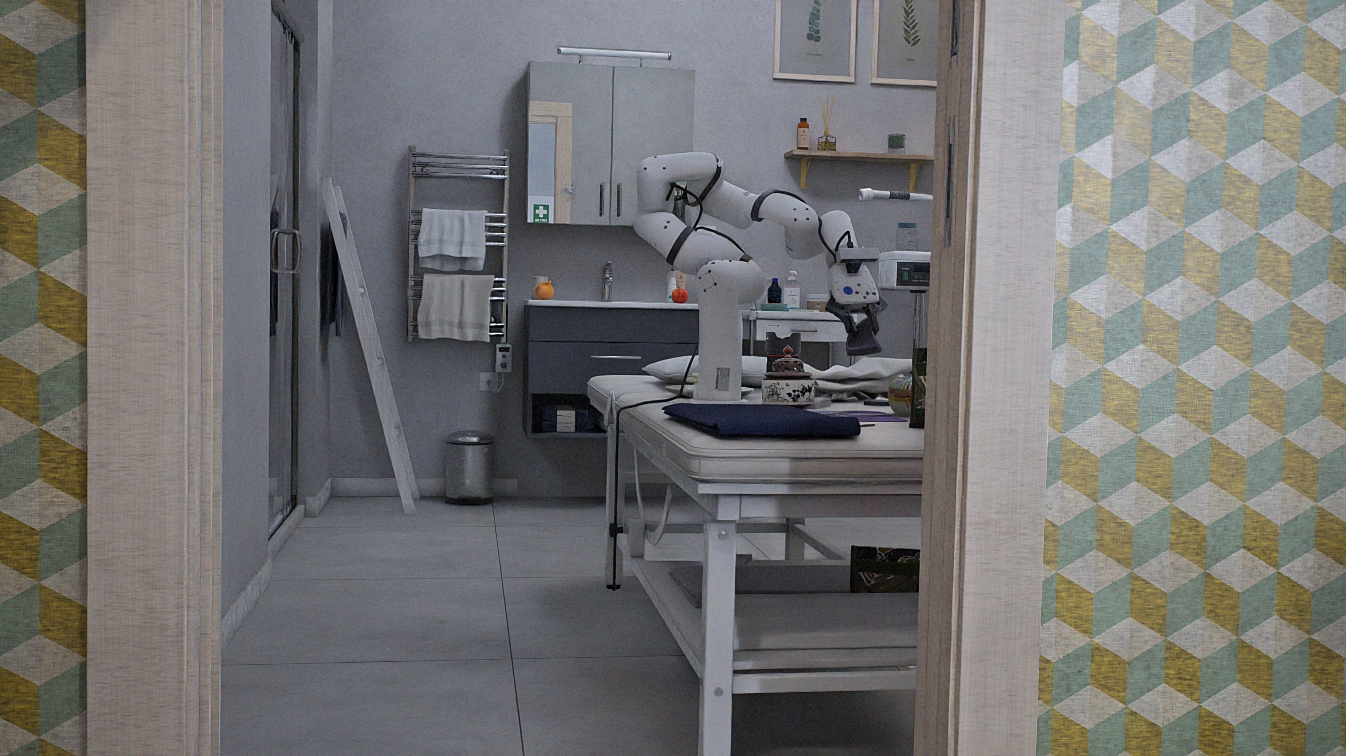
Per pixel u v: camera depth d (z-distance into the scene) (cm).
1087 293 160.5
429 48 539.8
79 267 142.1
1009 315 157.6
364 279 541.2
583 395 556.9
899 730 259.4
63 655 144.3
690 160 288.2
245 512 337.2
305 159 484.7
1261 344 164.5
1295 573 167.1
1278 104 162.9
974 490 158.2
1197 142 161.5
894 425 240.0
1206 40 160.9
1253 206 163.2
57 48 140.5
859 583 263.2
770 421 214.3
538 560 420.4
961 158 159.3
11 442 142.1
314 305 488.3
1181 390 163.2
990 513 158.7
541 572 401.9
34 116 140.5
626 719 262.0
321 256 503.5
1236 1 161.2
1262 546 166.2
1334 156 164.5
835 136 568.8
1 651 143.2
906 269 536.2
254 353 347.6
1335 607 168.3
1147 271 161.5
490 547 440.6
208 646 149.2
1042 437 159.2
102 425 142.1
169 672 144.8
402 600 360.6
